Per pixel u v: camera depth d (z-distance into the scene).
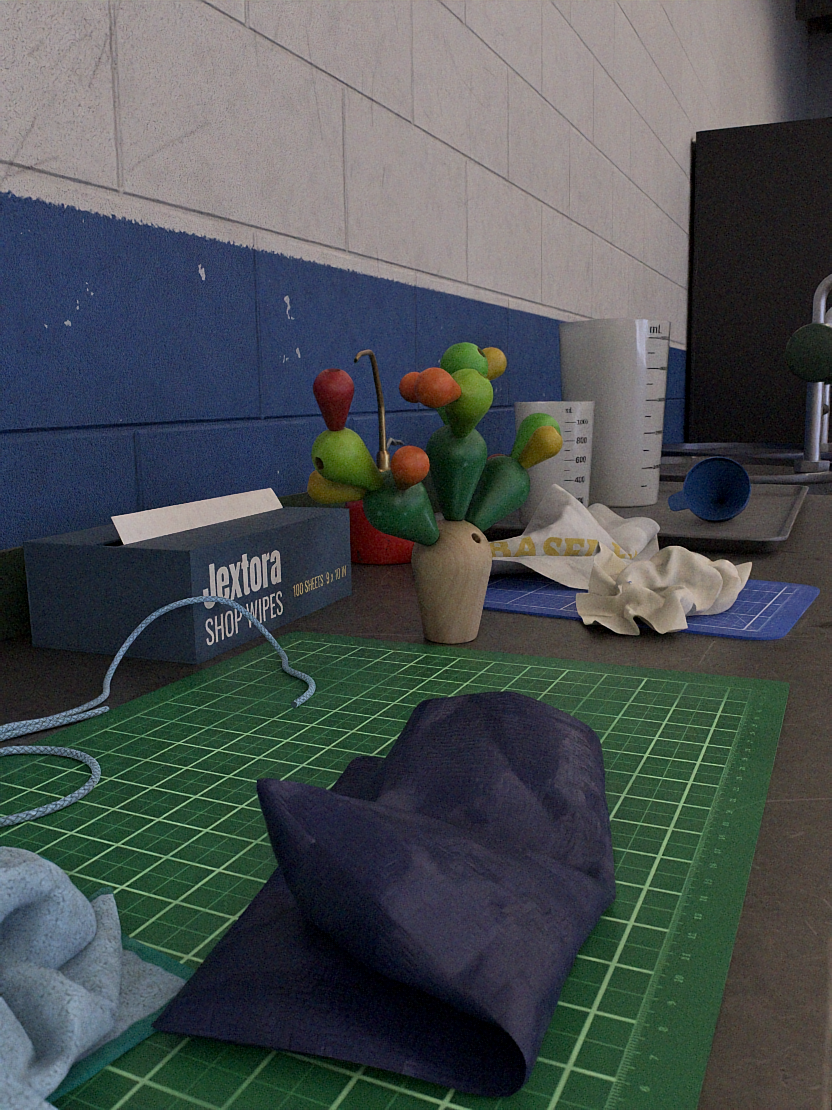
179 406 0.894
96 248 0.782
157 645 0.649
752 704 0.532
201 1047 0.255
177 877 0.348
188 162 0.882
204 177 0.905
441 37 1.382
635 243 2.655
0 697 0.573
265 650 0.664
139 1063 0.249
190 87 0.877
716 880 0.340
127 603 0.652
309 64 1.061
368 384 1.241
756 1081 0.242
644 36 2.627
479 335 1.594
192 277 0.899
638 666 0.620
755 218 3.359
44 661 0.653
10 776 0.444
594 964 0.291
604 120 2.270
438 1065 0.240
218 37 0.909
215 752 0.473
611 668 0.607
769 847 0.369
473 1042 0.252
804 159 3.258
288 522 0.759
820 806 0.405
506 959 0.247
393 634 0.714
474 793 0.355
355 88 1.160
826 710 0.527
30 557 0.679
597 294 2.297
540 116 1.823
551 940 0.262
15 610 0.719
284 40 1.012
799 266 3.325
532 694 0.557
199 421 0.923
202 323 0.918
